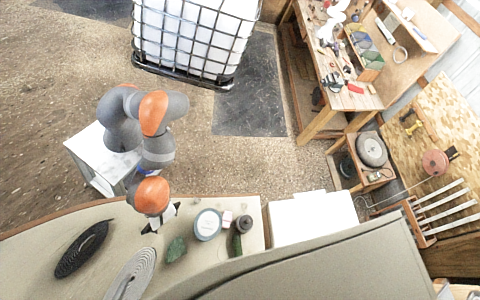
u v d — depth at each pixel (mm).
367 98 2201
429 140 1766
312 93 2682
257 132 2231
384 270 273
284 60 3398
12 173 1130
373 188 2006
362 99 2157
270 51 3417
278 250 249
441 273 1204
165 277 685
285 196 1779
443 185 1496
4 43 1567
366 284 253
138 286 536
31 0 1938
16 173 1133
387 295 253
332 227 1088
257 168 1903
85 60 1807
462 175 1405
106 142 920
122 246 695
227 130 2090
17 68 1475
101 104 796
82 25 2064
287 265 237
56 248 659
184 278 198
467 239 1143
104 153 903
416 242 1522
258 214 998
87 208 724
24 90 1395
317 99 2498
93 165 848
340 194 1301
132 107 764
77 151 857
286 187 1860
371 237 308
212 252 777
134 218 753
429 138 1773
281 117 2532
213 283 203
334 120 2565
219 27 1964
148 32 1897
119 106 833
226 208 955
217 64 2206
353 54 2711
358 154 1942
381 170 1917
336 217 1151
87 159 853
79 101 1512
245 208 997
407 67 2090
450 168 1508
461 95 1657
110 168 870
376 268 271
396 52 2268
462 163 1443
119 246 693
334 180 2082
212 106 2235
